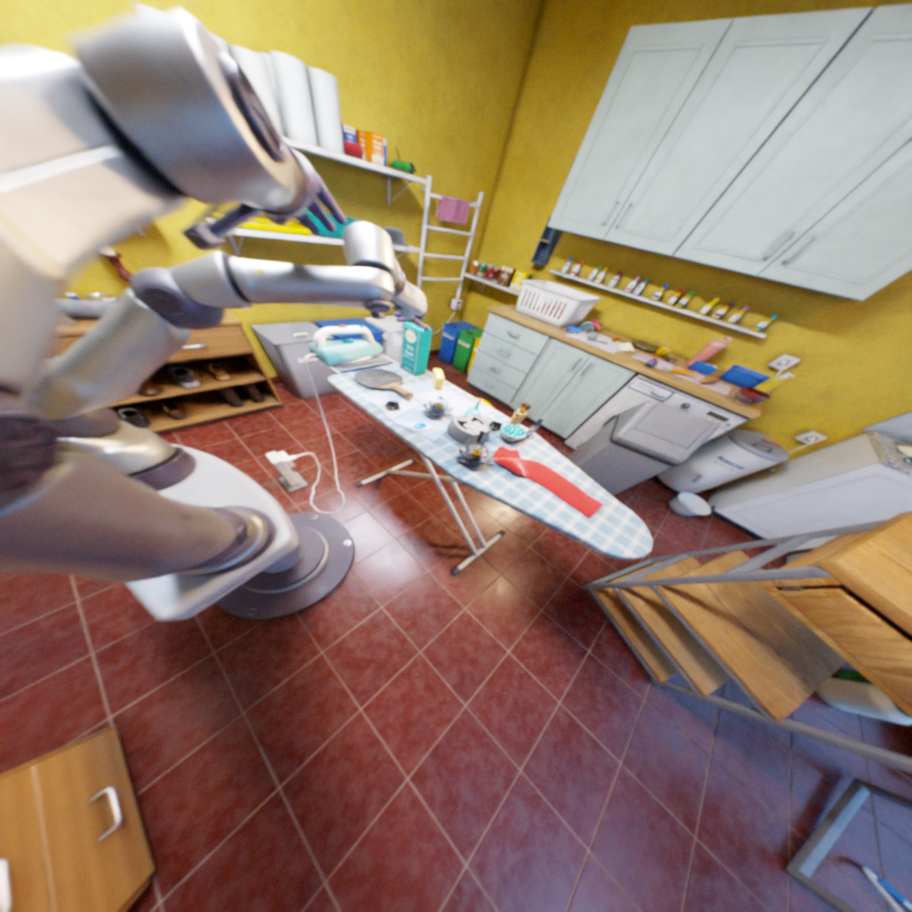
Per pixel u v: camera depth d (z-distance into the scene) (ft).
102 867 1.751
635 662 3.623
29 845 1.585
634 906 2.277
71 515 0.406
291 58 2.987
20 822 1.616
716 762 3.034
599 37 4.165
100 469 0.450
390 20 3.587
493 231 6.836
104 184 0.451
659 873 2.418
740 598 3.046
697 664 3.062
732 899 2.385
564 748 2.898
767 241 3.666
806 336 4.501
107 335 1.209
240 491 1.906
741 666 2.546
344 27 3.420
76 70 0.452
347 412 6.457
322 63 3.531
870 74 2.700
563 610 3.956
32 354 0.322
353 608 3.506
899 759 1.743
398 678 3.078
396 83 4.060
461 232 6.321
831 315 4.220
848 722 3.546
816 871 2.585
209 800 2.288
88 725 2.462
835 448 4.864
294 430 5.700
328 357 2.944
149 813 2.196
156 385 4.511
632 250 5.314
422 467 5.566
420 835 2.345
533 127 5.241
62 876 1.603
